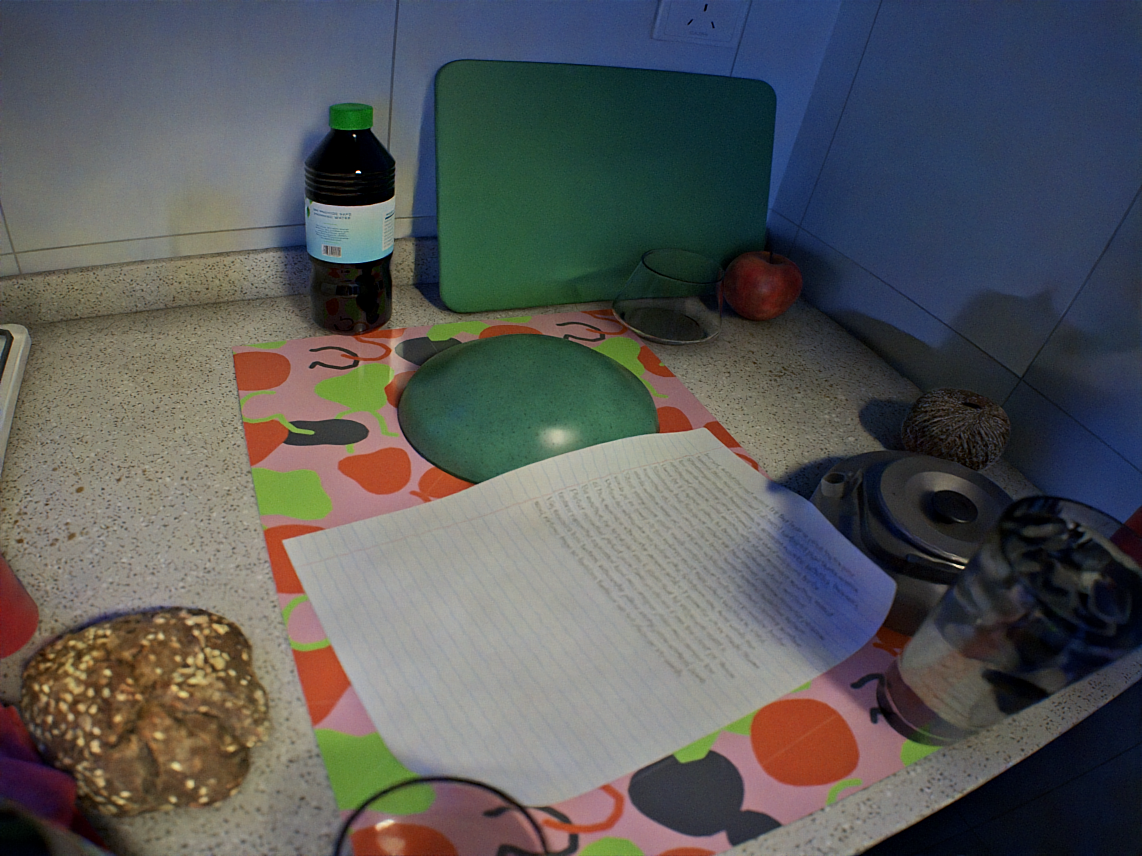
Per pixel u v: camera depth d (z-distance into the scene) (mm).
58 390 471
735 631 389
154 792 254
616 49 576
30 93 421
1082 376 492
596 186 621
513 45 542
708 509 467
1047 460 531
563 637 372
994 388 568
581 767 311
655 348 624
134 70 443
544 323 630
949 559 387
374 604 372
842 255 696
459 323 612
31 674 273
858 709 354
